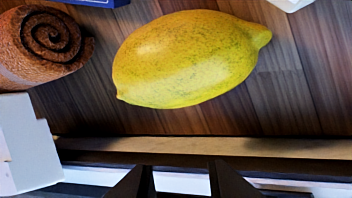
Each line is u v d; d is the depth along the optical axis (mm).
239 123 376
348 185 290
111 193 119
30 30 367
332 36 304
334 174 290
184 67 283
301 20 309
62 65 375
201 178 351
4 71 378
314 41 312
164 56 284
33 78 378
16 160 389
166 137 429
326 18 300
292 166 308
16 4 437
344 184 292
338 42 304
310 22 307
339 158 314
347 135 334
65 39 387
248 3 322
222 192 115
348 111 324
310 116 341
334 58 311
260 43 302
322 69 319
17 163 389
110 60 413
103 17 392
